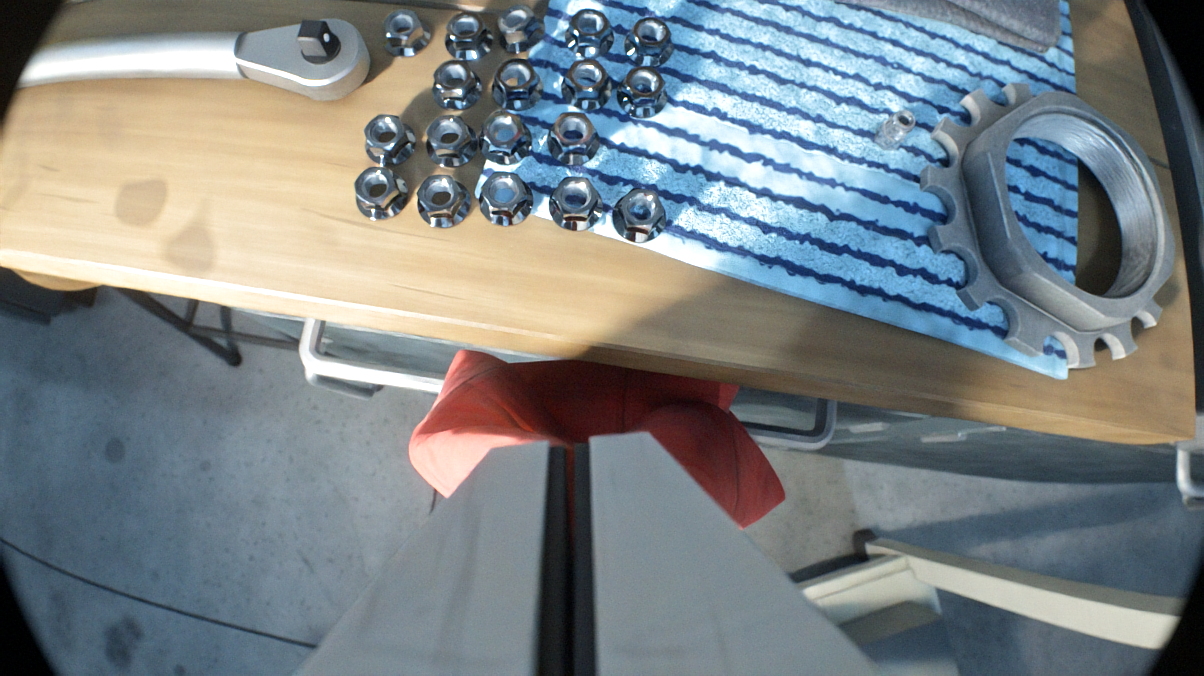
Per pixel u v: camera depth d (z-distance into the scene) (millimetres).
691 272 213
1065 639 1041
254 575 1003
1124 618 456
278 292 204
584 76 220
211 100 219
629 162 216
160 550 1000
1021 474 819
